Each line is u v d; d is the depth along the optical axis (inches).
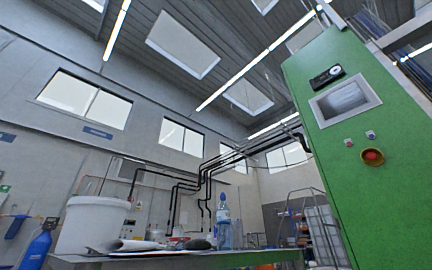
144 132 196.40
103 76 189.85
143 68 236.63
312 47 52.90
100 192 144.57
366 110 36.05
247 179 292.39
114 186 153.42
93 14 186.56
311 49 52.91
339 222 32.74
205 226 199.21
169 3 178.50
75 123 153.29
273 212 268.92
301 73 52.43
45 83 150.08
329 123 40.53
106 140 165.01
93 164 149.56
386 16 191.78
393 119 32.28
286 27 201.00
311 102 46.05
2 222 104.77
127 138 179.92
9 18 152.54
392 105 33.15
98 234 34.55
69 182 133.73
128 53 224.77
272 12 186.61
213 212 201.32
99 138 161.54
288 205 255.61
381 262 27.05
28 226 110.95
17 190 114.13
